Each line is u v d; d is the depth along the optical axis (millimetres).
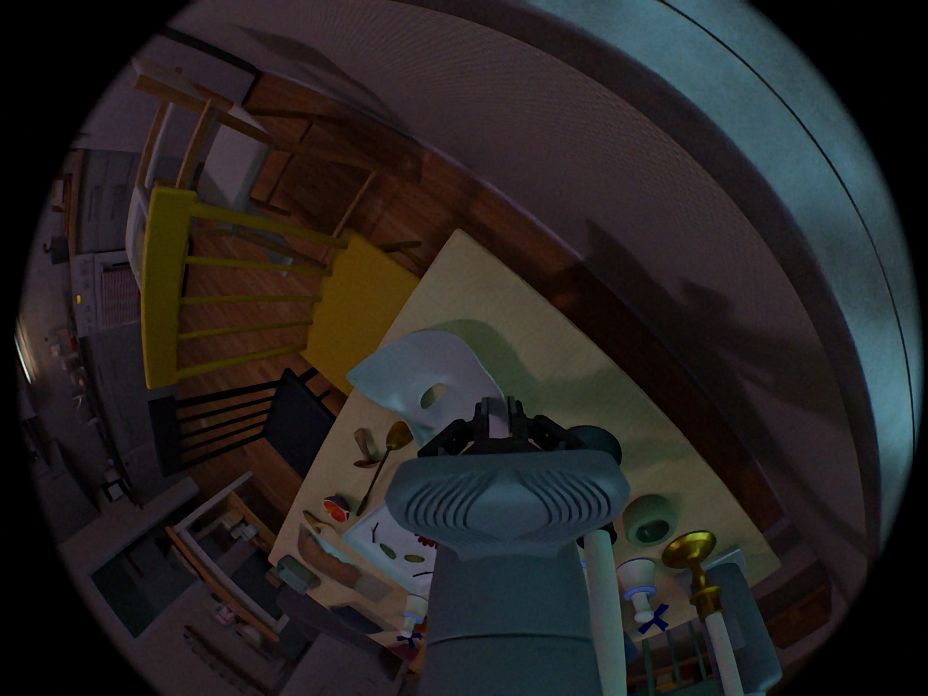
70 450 1097
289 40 325
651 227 291
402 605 531
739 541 269
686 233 233
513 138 352
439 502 90
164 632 1196
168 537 2927
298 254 811
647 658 527
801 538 706
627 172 226
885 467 62
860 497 142
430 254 1004
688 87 62
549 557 94
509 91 226
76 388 1088
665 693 391
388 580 499
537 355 274
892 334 50
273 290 1262
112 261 826
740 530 264
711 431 907
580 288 905
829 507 266
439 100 369
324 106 900
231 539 1613
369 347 662
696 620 915
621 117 157
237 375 1570
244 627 1096
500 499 84
